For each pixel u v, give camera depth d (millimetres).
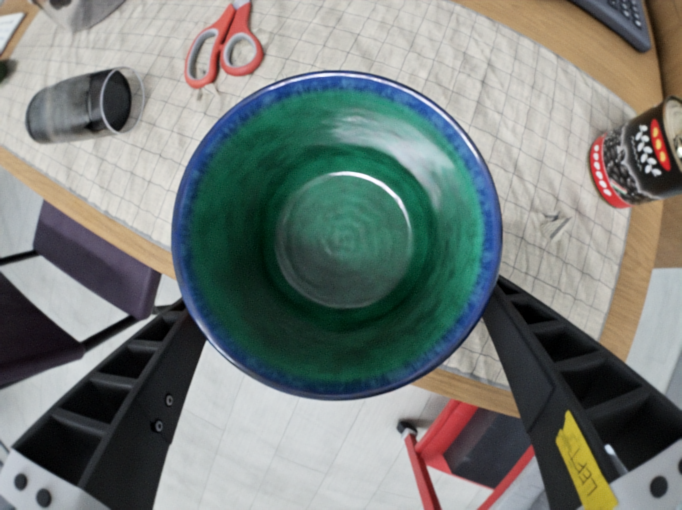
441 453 738
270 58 258
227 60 248
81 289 1023
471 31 254
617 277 236
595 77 249
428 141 91
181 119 257
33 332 312
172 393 69
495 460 635
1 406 1011
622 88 247
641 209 239
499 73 250
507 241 242
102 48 269
